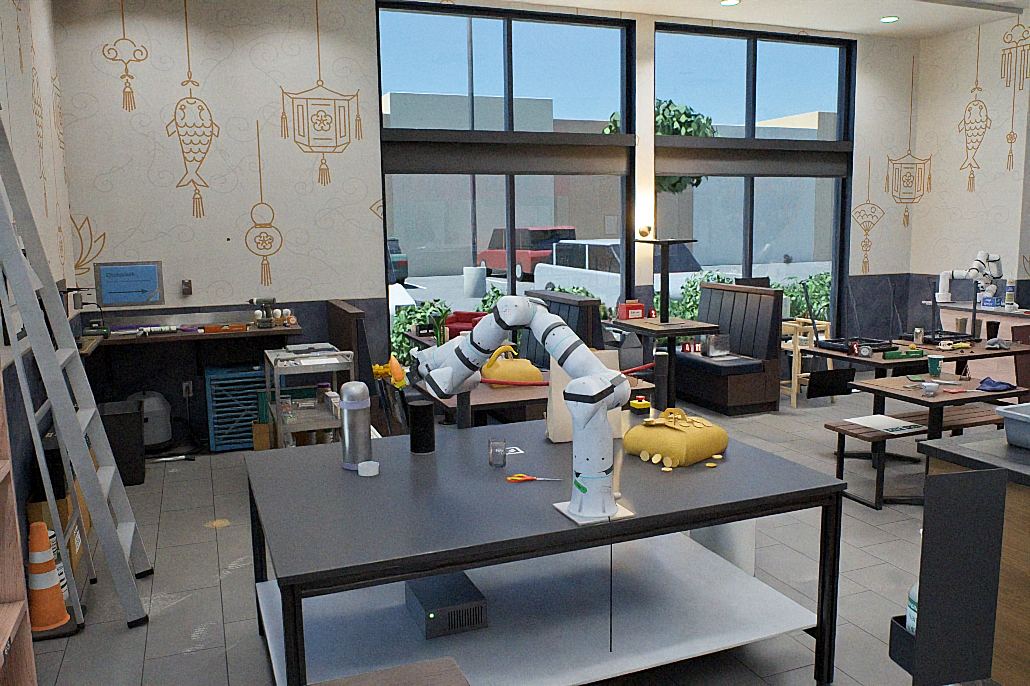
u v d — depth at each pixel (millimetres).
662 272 7081
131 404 5676
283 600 2159
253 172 6500
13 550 1882
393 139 6859
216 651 3275
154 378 6417
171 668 3149
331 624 2997
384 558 2250
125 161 6158
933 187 8746
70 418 3282
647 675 3059
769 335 7116
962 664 1255
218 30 6275
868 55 8539
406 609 3108
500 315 2679
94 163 6084
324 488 2859
